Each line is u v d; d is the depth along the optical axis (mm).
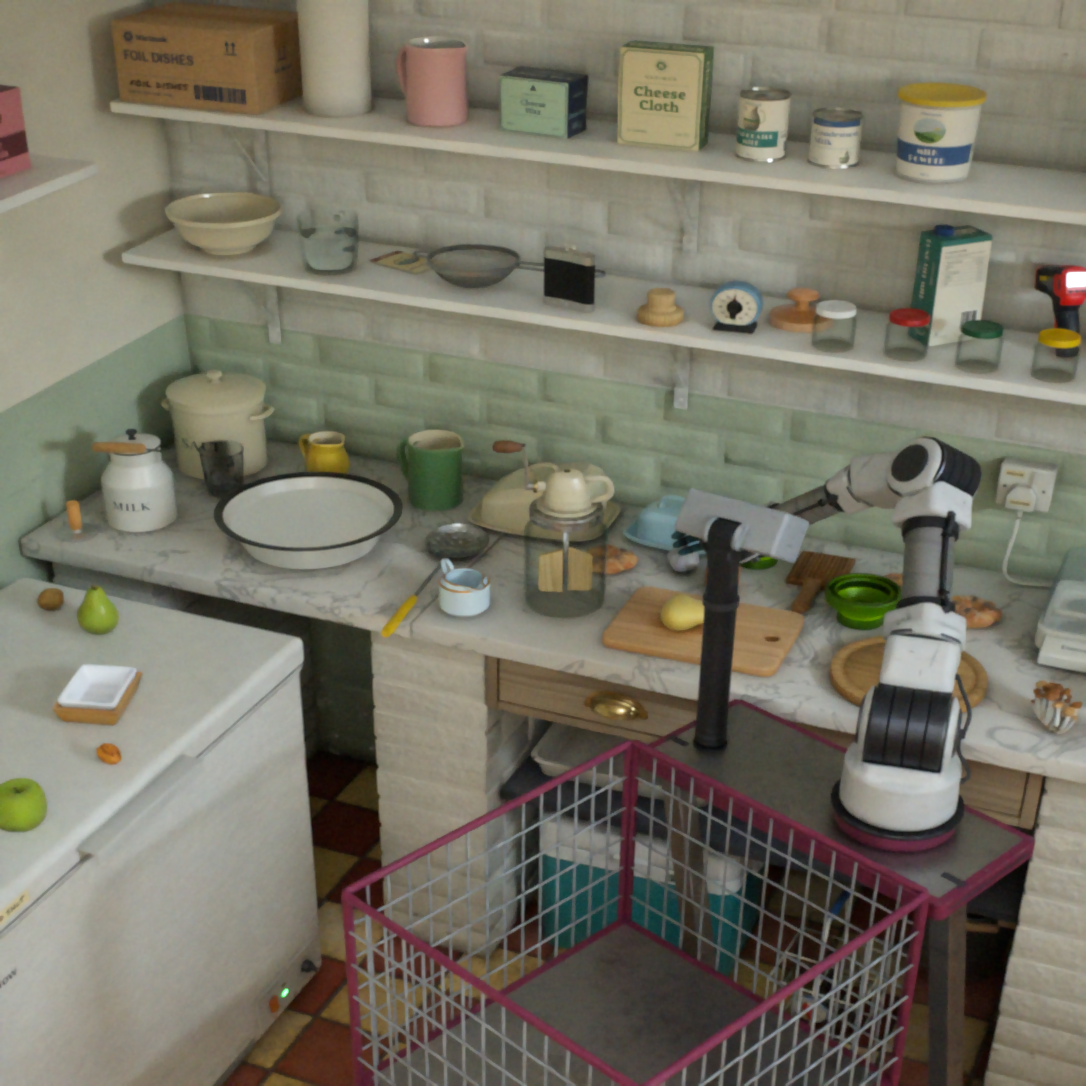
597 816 3236
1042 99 2771
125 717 2790
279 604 3130
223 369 3648
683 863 2865
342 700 3998
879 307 3044
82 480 3438
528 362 3362
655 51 2829
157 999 2859
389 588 3137
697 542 3242
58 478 3368
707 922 2978
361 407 3567
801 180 2751
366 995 3388
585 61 3019
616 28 2969
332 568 3201
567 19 2993
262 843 3061
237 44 3024
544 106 2941
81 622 2985
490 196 3216
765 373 3187
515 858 3470
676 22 2928
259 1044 3273
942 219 2923
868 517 3255
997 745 2717
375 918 2303
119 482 3273
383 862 3446
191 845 2841
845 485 2711
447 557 3207
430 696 3180
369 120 3050
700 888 2915
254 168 3333
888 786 2438
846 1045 3278
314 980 3425
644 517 3264
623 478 3413
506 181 3189
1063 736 2739
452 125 3019
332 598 3105
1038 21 2712
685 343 2944
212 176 3421
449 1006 3363
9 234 3081
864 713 2427
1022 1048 3074
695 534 2533
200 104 3108
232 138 3246
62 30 3080
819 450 3226
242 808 2966
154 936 2803
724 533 2497
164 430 3651
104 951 2678
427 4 3075
